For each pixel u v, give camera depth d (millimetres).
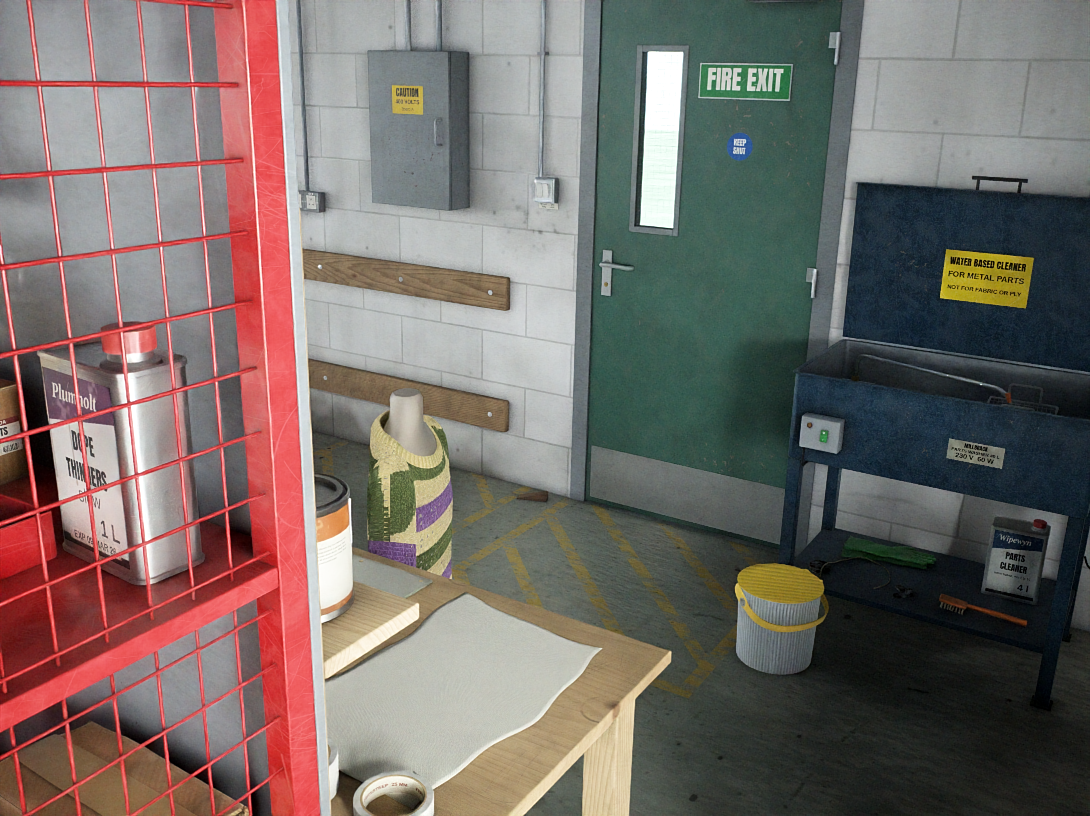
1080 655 3291
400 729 1437
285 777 871
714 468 4032
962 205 3247
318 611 856
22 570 790
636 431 4180
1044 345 3235
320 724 884
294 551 818
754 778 2676
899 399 3002
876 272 3449
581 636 1688
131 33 789
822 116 3481
